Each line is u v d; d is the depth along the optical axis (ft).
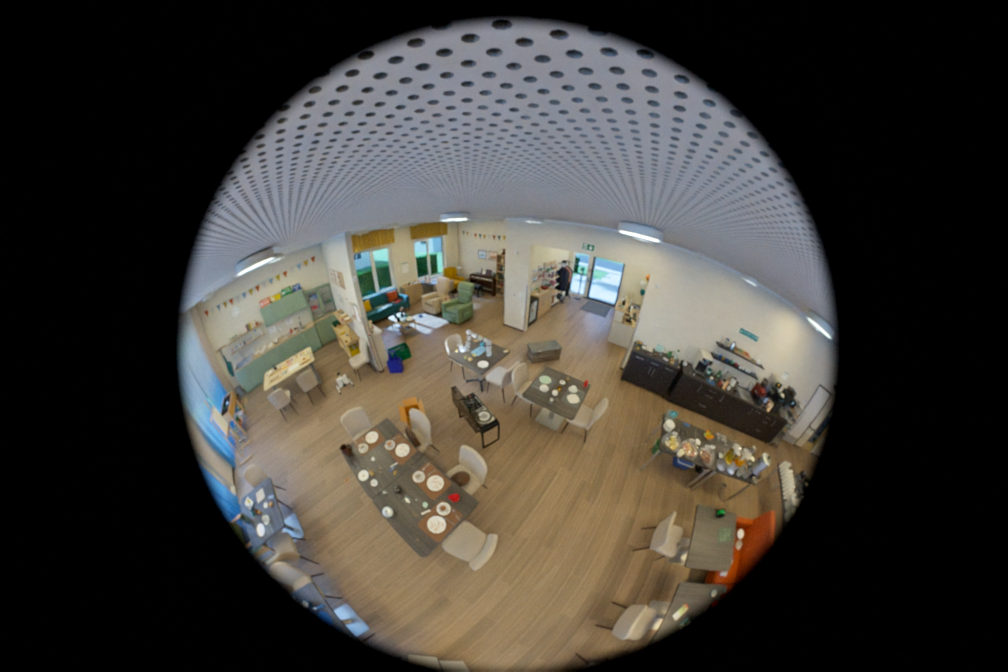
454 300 22.737
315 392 12.122
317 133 0.272
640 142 0.497
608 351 18.735
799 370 5.156
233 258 1.302
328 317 17.211
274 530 2.355
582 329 22.199
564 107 0.391
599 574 4.672
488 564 5.420
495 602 3.918
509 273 18.948
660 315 12.713
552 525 6.963
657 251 10.974
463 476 7.425
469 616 3.242
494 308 25.871
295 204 0.930
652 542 4.624
